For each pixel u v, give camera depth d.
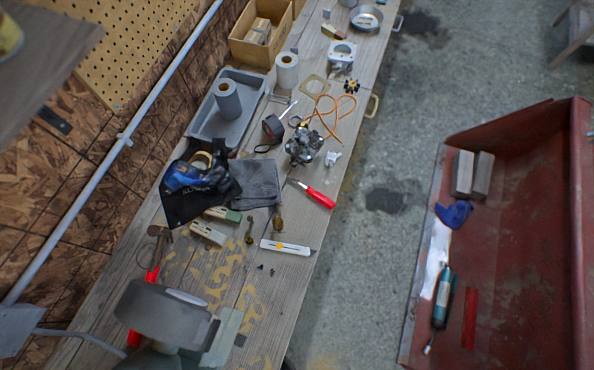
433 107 2.047
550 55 2.225
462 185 1.697
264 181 0.967
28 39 0.389
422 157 1.892
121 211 0.875
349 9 1.307
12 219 0.582
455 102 2.063
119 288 0.849
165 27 0.775
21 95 0.353
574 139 1.235
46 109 0.572
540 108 1.436
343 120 1.070
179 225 0.918
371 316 1.527
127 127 0.769
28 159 0.574
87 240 0.783
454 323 1.492
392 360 1.447
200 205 0.920
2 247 0.582
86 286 0.834
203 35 0.988
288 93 1.122
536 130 1.560
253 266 0.870
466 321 1.461
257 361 0.773
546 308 1.243
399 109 2.043
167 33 0.789
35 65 0.371
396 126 1.987
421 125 1.989
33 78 0.363
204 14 0.956
